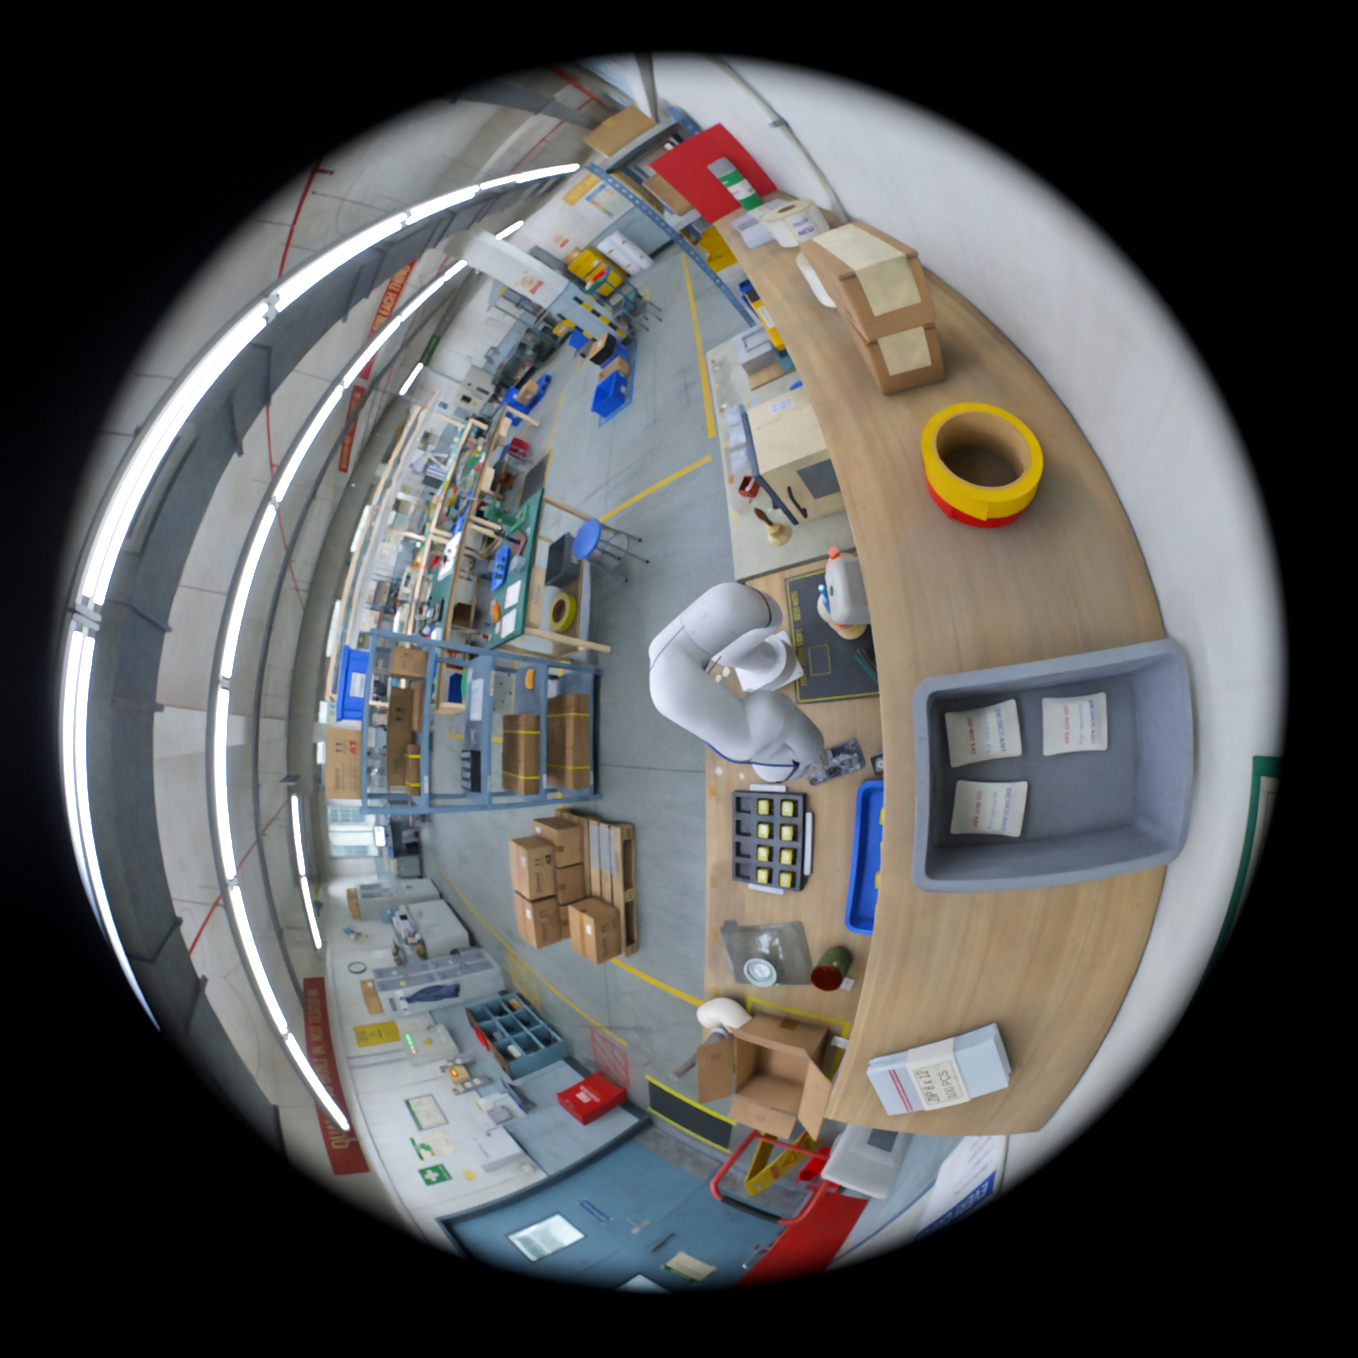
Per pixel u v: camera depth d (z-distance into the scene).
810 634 0.836
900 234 0.168
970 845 0.178
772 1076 0.603
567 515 3.406
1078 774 0.131
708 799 0.965
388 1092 1.023
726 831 0.911
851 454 0.278
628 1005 1.996
